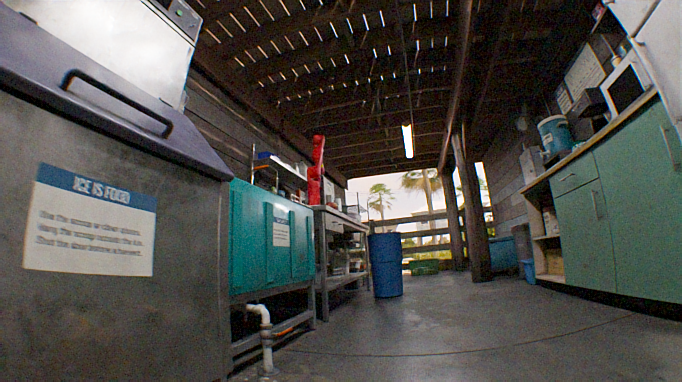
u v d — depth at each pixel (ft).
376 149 14.446
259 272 3.485
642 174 2.003
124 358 1.153
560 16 4.676
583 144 3.294
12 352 0.567
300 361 3.324
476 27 5.810
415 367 2.790
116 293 1.242
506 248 9.676
